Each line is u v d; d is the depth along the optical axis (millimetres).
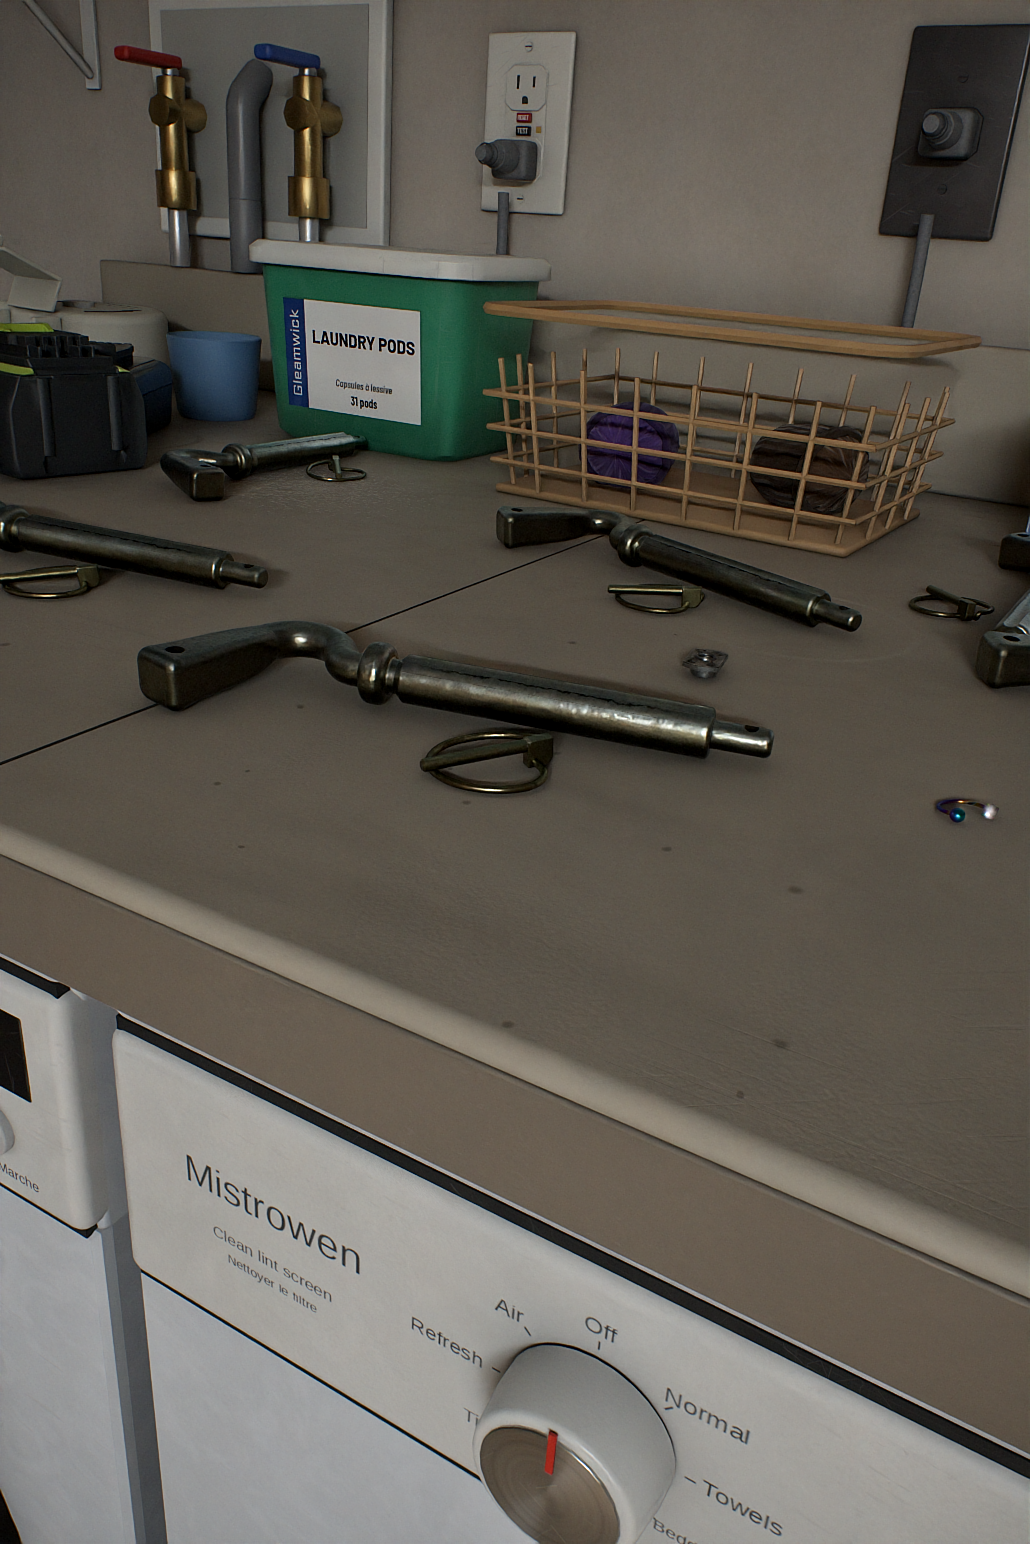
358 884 265
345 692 372
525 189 864
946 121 673
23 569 473
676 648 434
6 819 282
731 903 268
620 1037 220
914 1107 207
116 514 567
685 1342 274
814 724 373
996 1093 212
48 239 1123
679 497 666
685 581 511
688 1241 206
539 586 498
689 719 334
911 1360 190
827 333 755
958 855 296
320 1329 349
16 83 1079
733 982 239
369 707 362
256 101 922
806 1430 264
